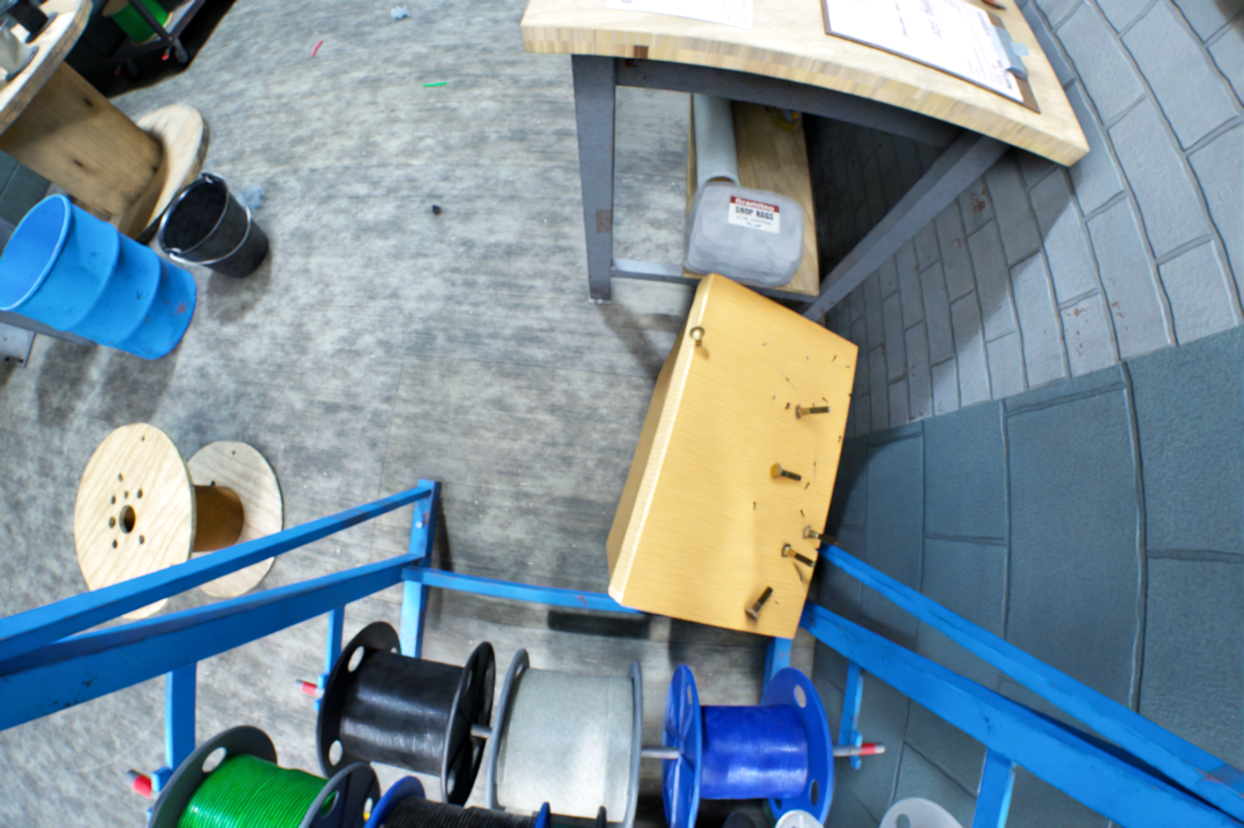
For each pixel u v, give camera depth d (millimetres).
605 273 1081
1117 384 366
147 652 300
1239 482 222
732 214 897
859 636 658
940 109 395
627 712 587
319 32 1550
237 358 1199
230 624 417
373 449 1143
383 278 1254
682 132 1379
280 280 1257
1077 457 416
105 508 766
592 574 1081
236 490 1095
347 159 1362
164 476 788
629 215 1300
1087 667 345
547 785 518
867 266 876
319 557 1076
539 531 1103
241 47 1559
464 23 1526
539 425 1161
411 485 1123
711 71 545
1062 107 384
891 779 623
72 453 1121
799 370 642
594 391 1181
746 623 566
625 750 541
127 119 1161
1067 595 397
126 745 910
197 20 1656
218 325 1224
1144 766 198
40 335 1226
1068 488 424
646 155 1354
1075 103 391
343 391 1177
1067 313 441
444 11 1552
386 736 546
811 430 633
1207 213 249
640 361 1200
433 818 327
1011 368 541
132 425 814
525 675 652
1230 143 213
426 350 1204
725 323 618
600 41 397
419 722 560
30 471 1100
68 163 992
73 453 1121
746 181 1105
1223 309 243
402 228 1292
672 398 595
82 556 738
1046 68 402
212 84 1503
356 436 1150
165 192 1302
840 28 384
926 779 542
